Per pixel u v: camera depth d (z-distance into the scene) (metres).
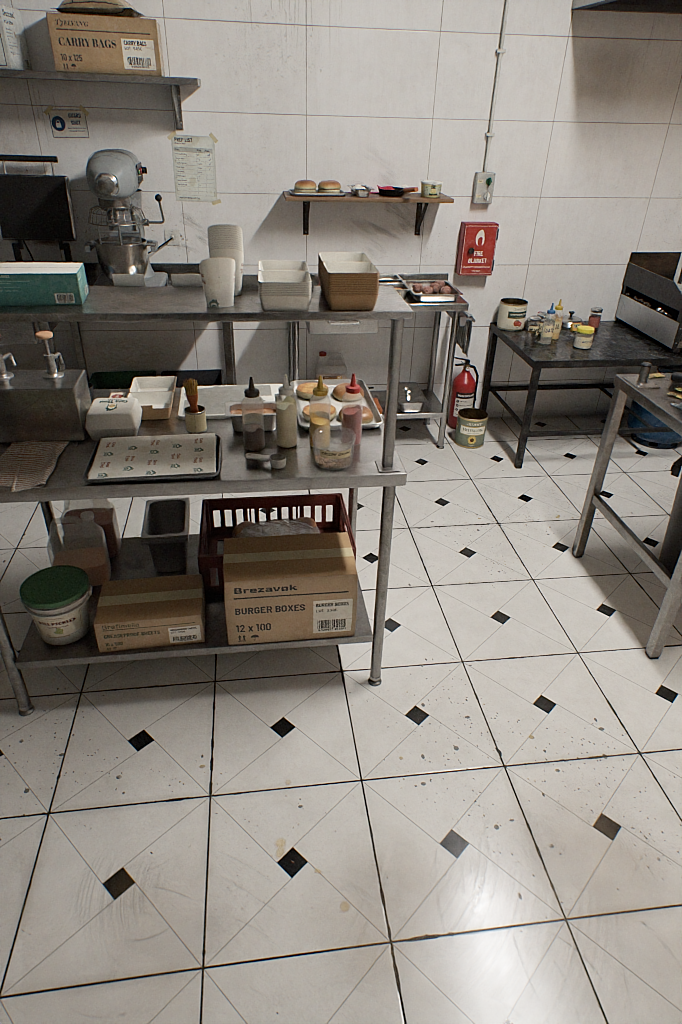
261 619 2.088
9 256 3.452
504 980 1.553
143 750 2.062
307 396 2.262
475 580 2.845
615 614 2.680
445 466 3.734
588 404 4.381
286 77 3.201
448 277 3.812
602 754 2.098
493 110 3.371
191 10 3.022
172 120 3.232
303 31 3.117
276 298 1.558
